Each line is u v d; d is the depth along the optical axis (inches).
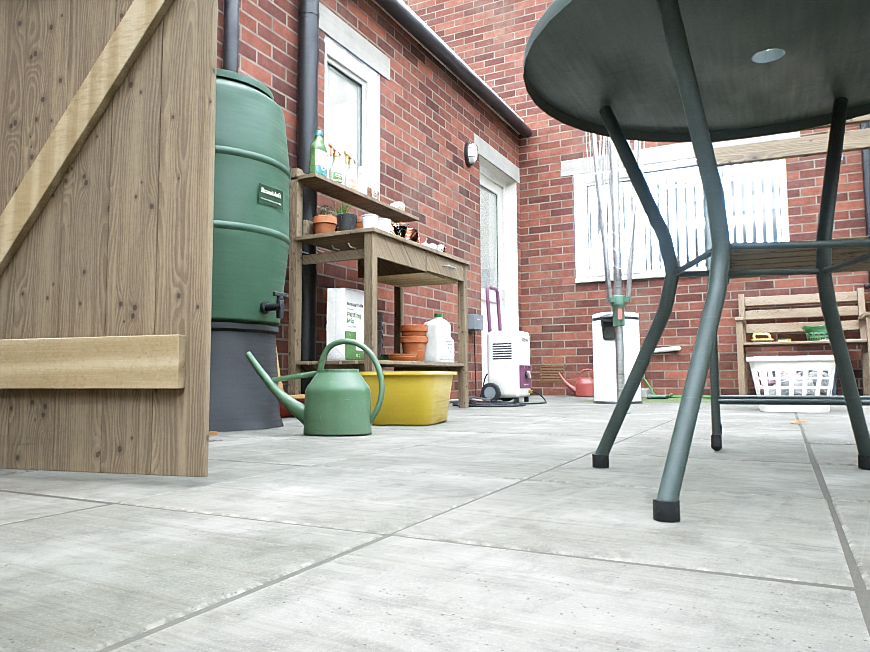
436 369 157.18
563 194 258.47
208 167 45.83
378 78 174.56
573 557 26.56
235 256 92.08
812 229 219.68
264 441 75.65
